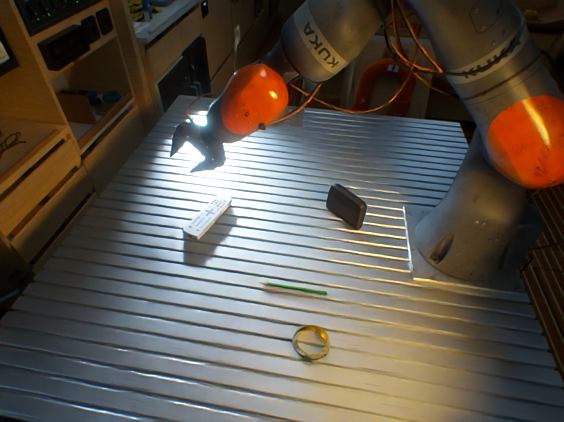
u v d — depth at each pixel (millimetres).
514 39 566
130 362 742
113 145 1611
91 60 1623
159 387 708
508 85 598
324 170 1235
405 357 761
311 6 600
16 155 1160
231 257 947
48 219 1279
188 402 700
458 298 869
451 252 881
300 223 1042
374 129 1426
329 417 675
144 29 1646
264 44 4090
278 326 807
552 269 1844
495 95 613
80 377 719
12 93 1242
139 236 993
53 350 758
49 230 1291
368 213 1077
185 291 877
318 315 828
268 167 1232
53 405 681
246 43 3336
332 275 911
